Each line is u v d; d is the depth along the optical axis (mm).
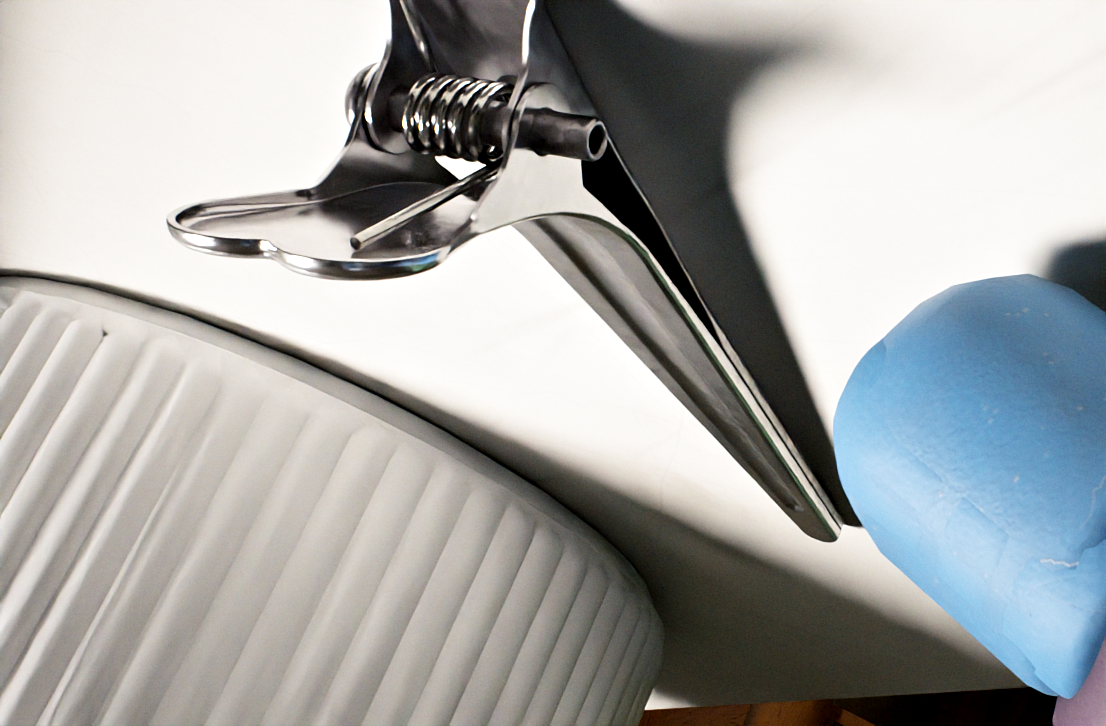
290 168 145
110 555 177
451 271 152
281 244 95
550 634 199
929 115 103
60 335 188
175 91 139
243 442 184
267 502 182
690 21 103
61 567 176
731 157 116
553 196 107
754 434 149
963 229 113
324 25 120
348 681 182
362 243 95
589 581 205
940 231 115
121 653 174
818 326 135
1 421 184
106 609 176
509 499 196
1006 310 103
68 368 185
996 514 98
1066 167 102
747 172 117
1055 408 98
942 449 100
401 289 161
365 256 94
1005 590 98
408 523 188
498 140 105
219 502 181
